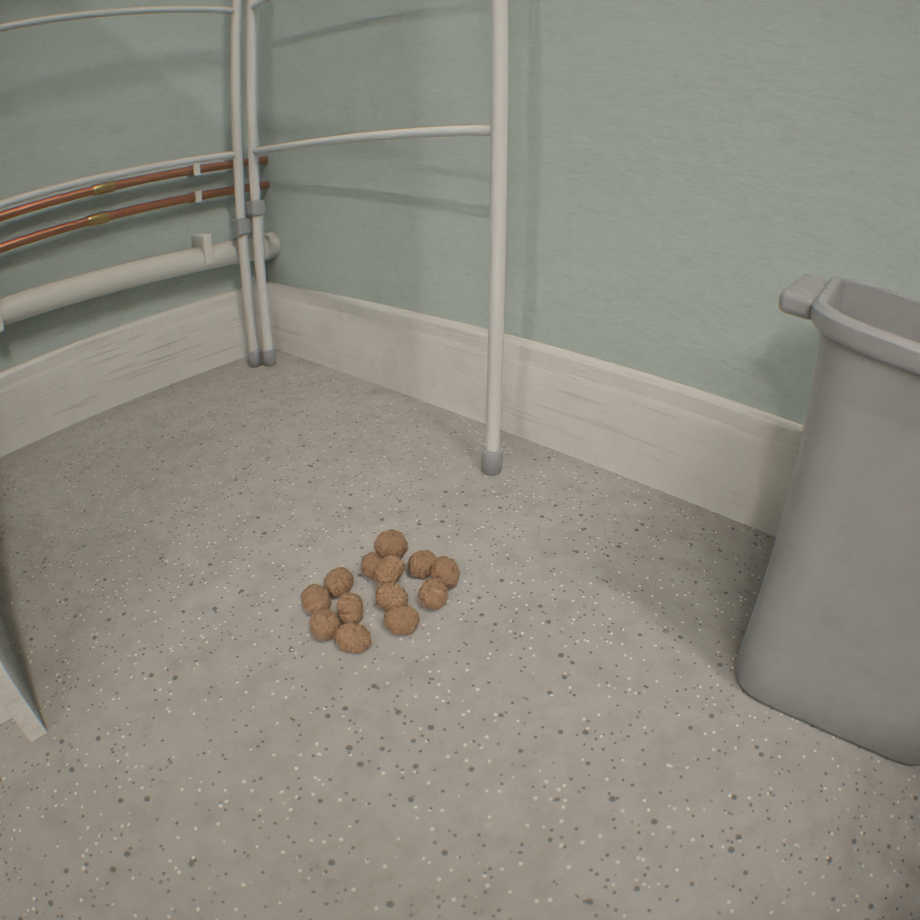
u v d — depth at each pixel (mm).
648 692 392
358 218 796
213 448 712
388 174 727
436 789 329
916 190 338
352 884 268
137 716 358
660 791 318
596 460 672
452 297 741
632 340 599
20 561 497
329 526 572
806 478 297
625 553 534
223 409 814
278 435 741
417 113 655
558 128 549
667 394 585
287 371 939
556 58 511
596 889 263
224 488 630
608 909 250
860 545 278
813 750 325
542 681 407
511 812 313
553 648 435
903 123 319
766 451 525
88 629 428
